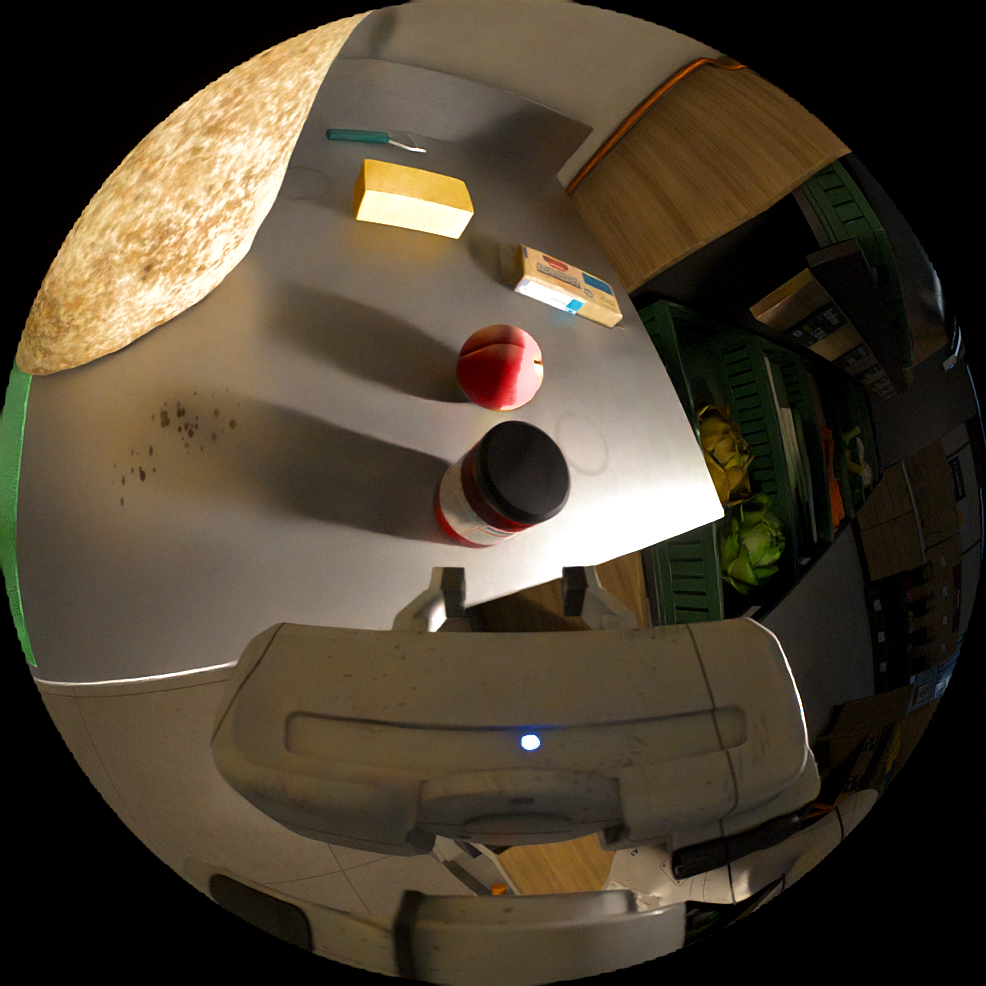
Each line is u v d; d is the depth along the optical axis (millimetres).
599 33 319
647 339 540
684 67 377
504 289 428
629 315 540
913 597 3045
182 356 243
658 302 628
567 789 85
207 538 221
